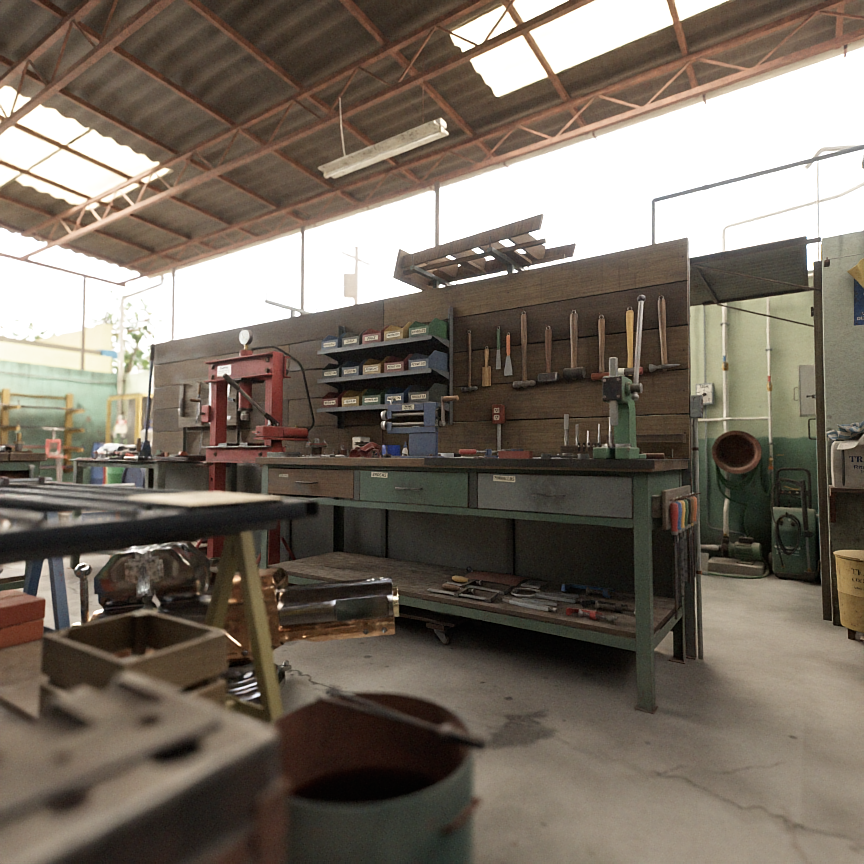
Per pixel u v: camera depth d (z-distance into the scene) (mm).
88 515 5495
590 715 1938
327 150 6561
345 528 3709
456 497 2439
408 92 5579
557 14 3983
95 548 1102
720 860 1267
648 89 5426
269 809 608
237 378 3689
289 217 8303
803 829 1378
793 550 4048
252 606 1328
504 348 3059
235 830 583
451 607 2435
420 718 1139
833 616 3015
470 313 3191
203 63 5286
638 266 2673
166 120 6129
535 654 2516
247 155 5889
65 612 1901
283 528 4050
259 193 7671
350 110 5070
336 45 4992
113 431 9842
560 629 2155
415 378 3394
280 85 5533
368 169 6936
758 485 4520
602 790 1512
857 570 2738
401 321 3473
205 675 1223
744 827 1378
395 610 2088
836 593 3011
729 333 4679
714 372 4730
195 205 8006
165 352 4956
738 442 4550
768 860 1272
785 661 2476
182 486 4781
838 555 2823
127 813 494
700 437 4770
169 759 611
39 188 7755
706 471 4718
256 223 8602
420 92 5544
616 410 2131
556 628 2164
